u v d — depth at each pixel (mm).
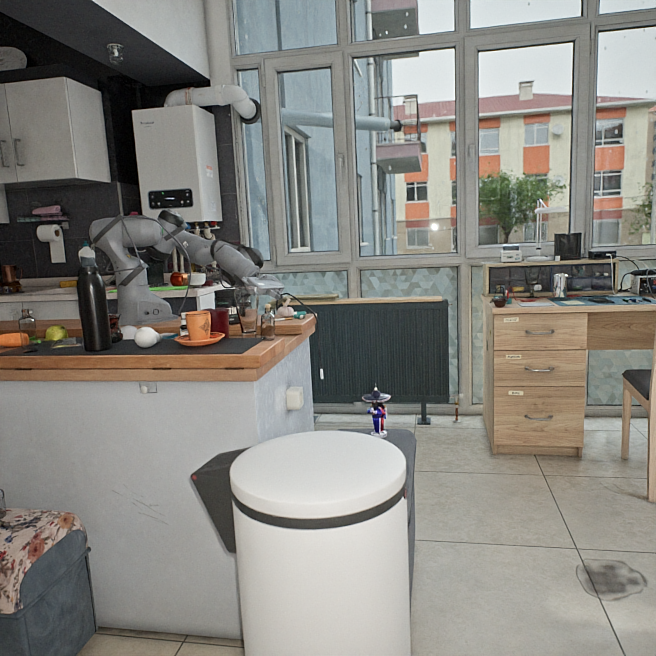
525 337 2623
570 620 1590
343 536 941
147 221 1983
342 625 967
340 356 3289
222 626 1576
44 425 1567
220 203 3410
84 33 2497
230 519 1121
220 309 1779
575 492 2343
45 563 1361
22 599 1291
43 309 2795
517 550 1945
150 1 2623
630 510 2177
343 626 967
